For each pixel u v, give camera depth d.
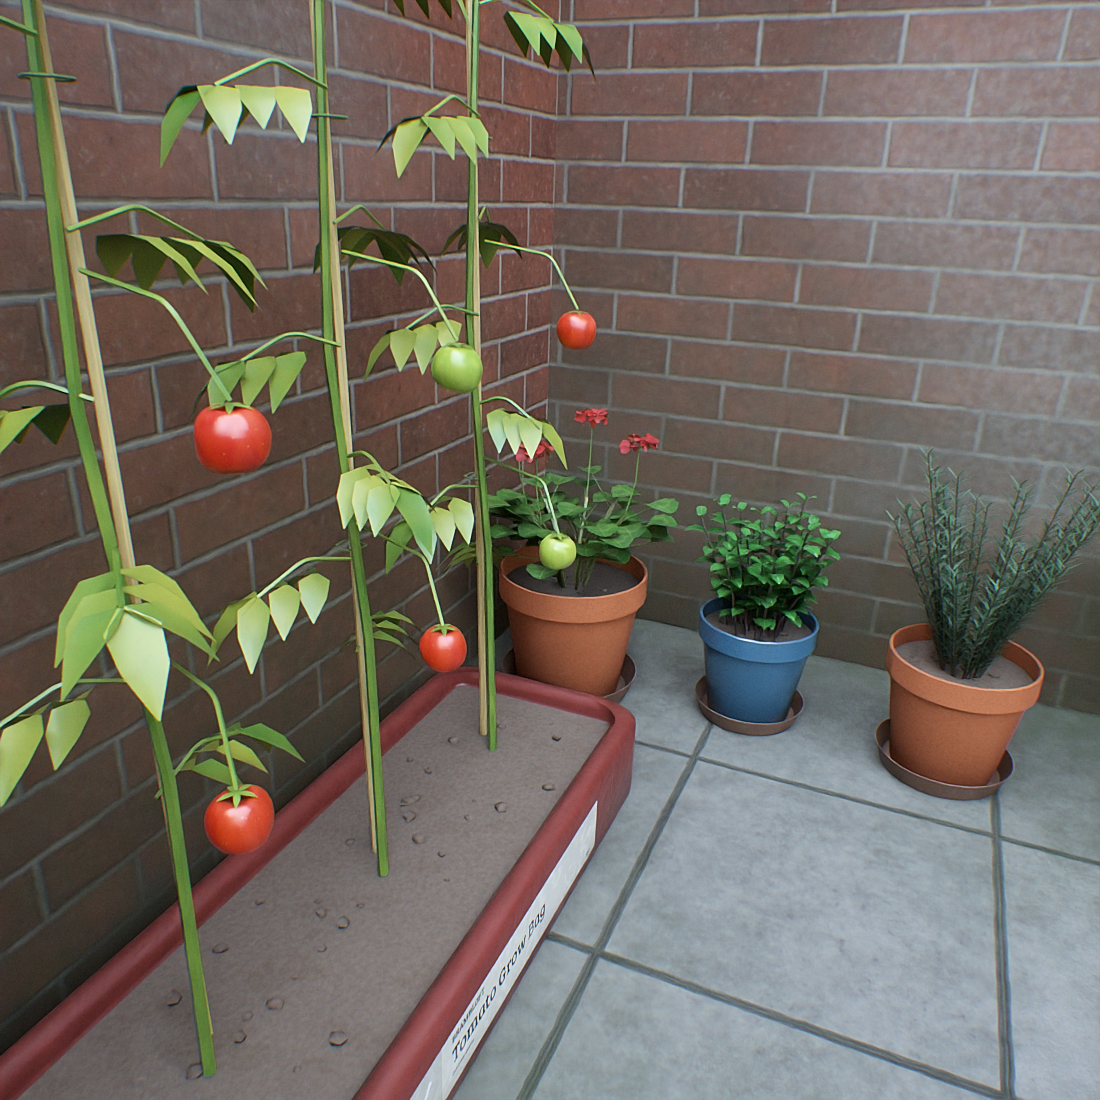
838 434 1.652
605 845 1.265
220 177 0.947
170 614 0.603
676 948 1.096
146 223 0.872
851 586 1.736
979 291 1.487
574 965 1.067
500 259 1.559
